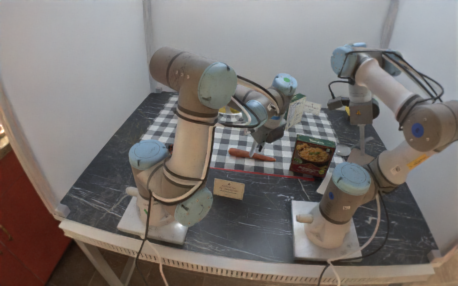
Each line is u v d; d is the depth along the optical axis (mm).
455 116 300
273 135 682
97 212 633
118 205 661
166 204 444
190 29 1092
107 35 804
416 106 321
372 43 981
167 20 1080
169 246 567
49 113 581
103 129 873
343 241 542
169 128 1002
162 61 418
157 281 1235
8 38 406
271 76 1166
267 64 1135
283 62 1117
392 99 366
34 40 484
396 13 856
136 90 1113
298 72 1131
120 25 877
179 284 1231
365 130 1047
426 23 660
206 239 590
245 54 1125
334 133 1014
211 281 1258
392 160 465
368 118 576
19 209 894
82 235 573
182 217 436
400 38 842
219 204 688
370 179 470
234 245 578
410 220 618
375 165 508
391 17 871
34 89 514
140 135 955
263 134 673
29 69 487
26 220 935
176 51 420
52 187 611
